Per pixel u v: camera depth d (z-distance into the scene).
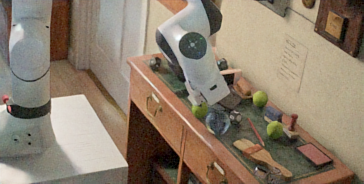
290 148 1.862
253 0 2.164
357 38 1.690
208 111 2.010
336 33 1.750
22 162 1.627
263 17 2.127
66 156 1.679
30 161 1.636
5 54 4.070
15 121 1.634
